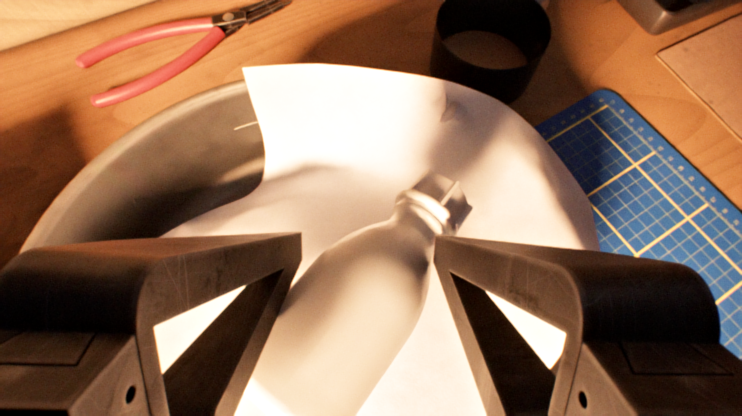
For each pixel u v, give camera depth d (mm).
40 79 328
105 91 323
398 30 350
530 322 171
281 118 239
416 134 218
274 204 214
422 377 161
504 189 193
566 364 57
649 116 315
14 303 51
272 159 261
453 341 167
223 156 255
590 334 53
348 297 109
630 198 284
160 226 254
